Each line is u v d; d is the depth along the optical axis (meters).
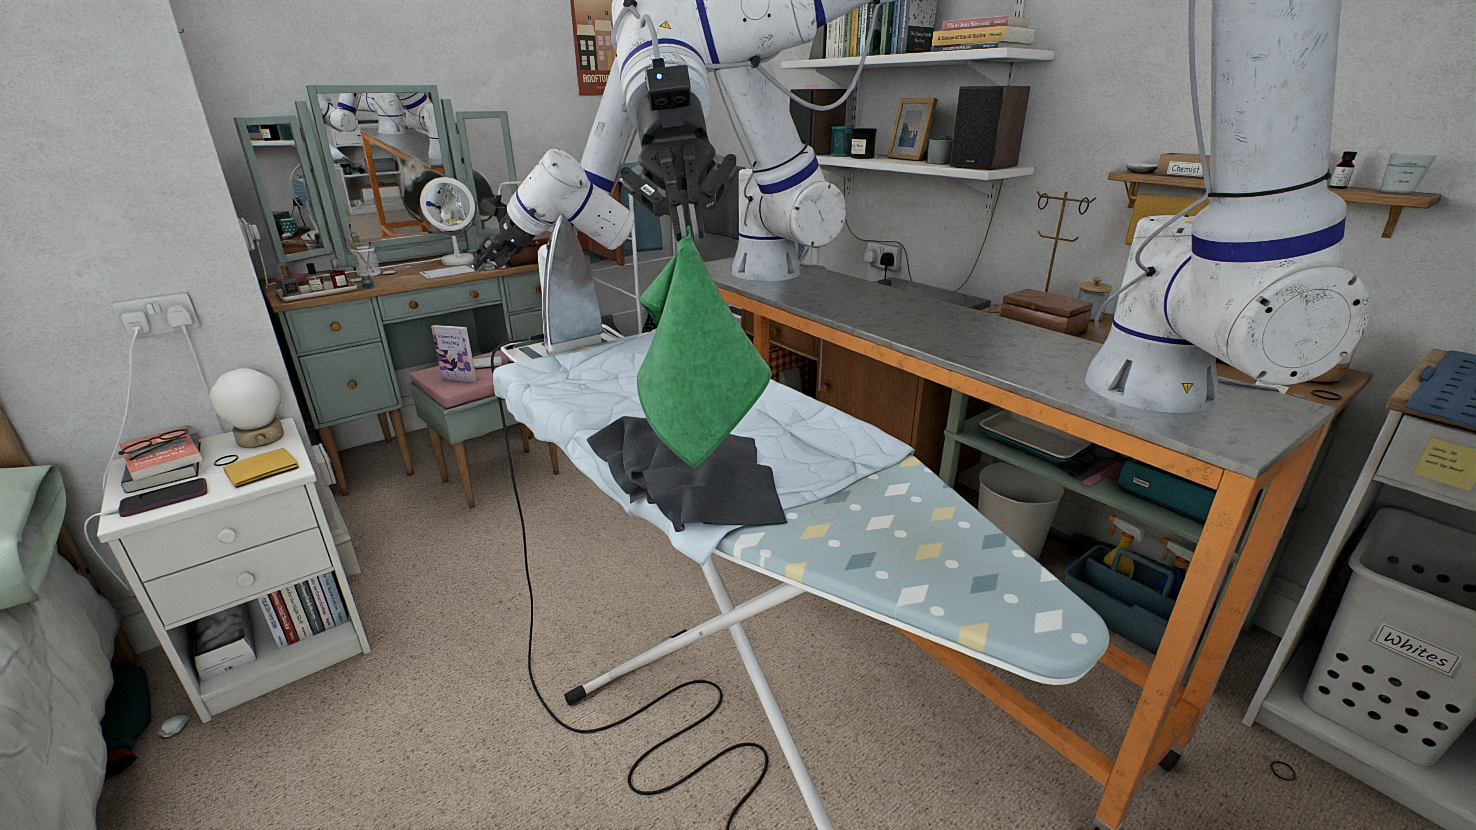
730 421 0.721
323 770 1.475
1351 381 1.454
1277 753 1.493
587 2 2.833
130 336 1.539
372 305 2.337
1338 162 1.471
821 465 0.942
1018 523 1.999
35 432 1.518
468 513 2.396
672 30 0.722
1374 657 1.359
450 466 2.704
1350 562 1.350
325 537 1.616
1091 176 1.893
